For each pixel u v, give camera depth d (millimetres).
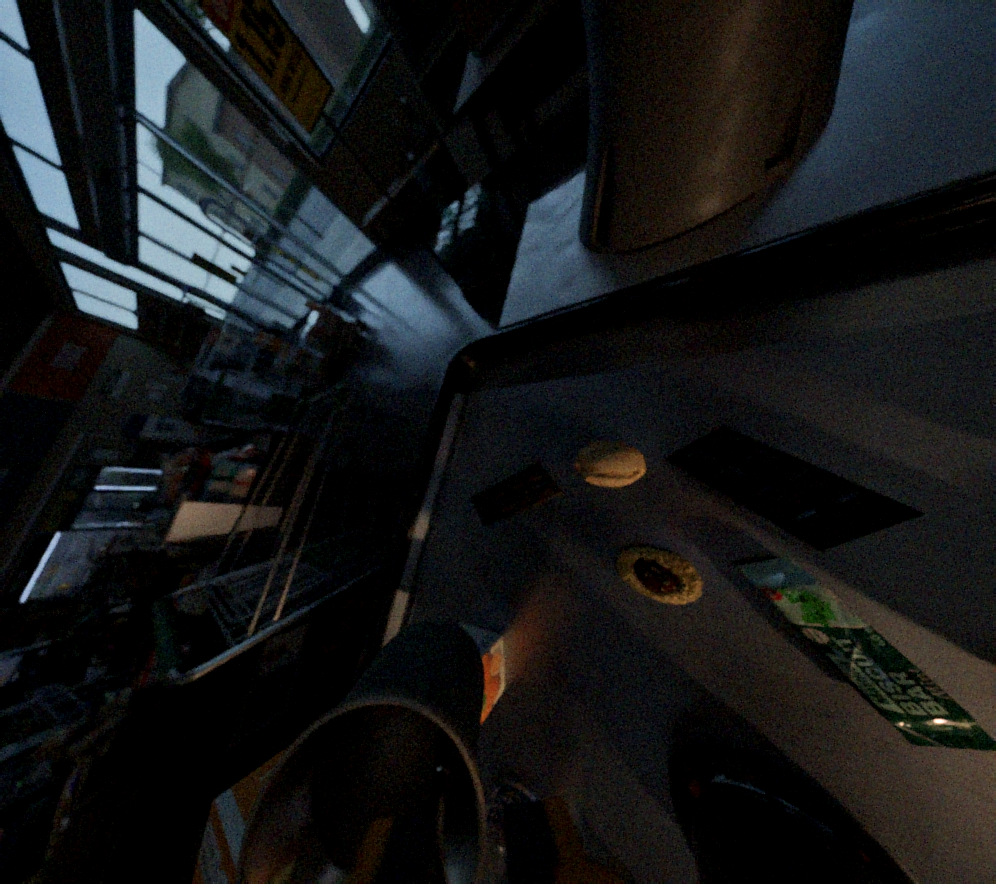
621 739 196
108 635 1806
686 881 160
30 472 4932
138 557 727
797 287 221
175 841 771
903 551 150
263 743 976
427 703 92
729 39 169
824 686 152
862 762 139
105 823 710
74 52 1844
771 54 175
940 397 157
